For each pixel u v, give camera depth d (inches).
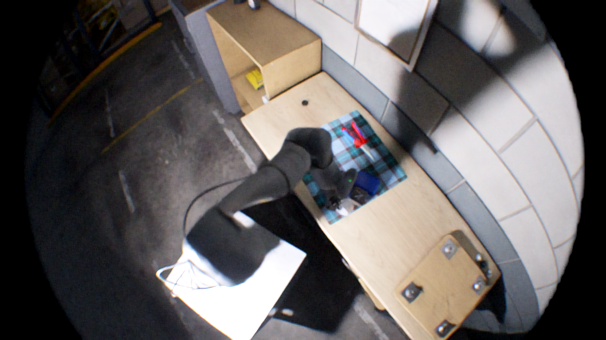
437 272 30.56
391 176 37.40
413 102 31.34
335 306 59.39
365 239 33.88
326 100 43.47
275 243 38.43
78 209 71.48
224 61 61.69
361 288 61.01
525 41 12.24
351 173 26.37
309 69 45.09
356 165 38.33
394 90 33.31
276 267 36.91
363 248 33.39
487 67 18.18
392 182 37.01
